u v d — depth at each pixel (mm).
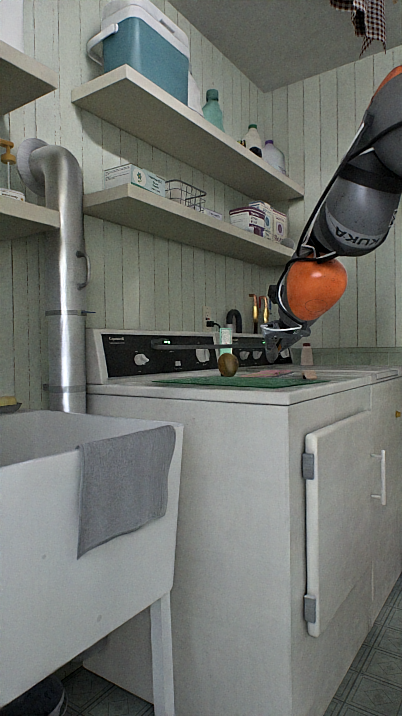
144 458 859
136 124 1655
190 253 2044
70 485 740
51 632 725
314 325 2489
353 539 1361
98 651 1419
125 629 1375
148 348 1613
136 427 1073
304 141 2500
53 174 1310
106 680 1466
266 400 1104
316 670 1211
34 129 1396
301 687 1130
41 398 1413
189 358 1795
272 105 2602
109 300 1645
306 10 1984
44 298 1423
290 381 1385
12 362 1333
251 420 1127
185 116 1607
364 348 2335
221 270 2251
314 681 1199
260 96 2592
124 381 1489
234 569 1162
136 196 1402
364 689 1411
